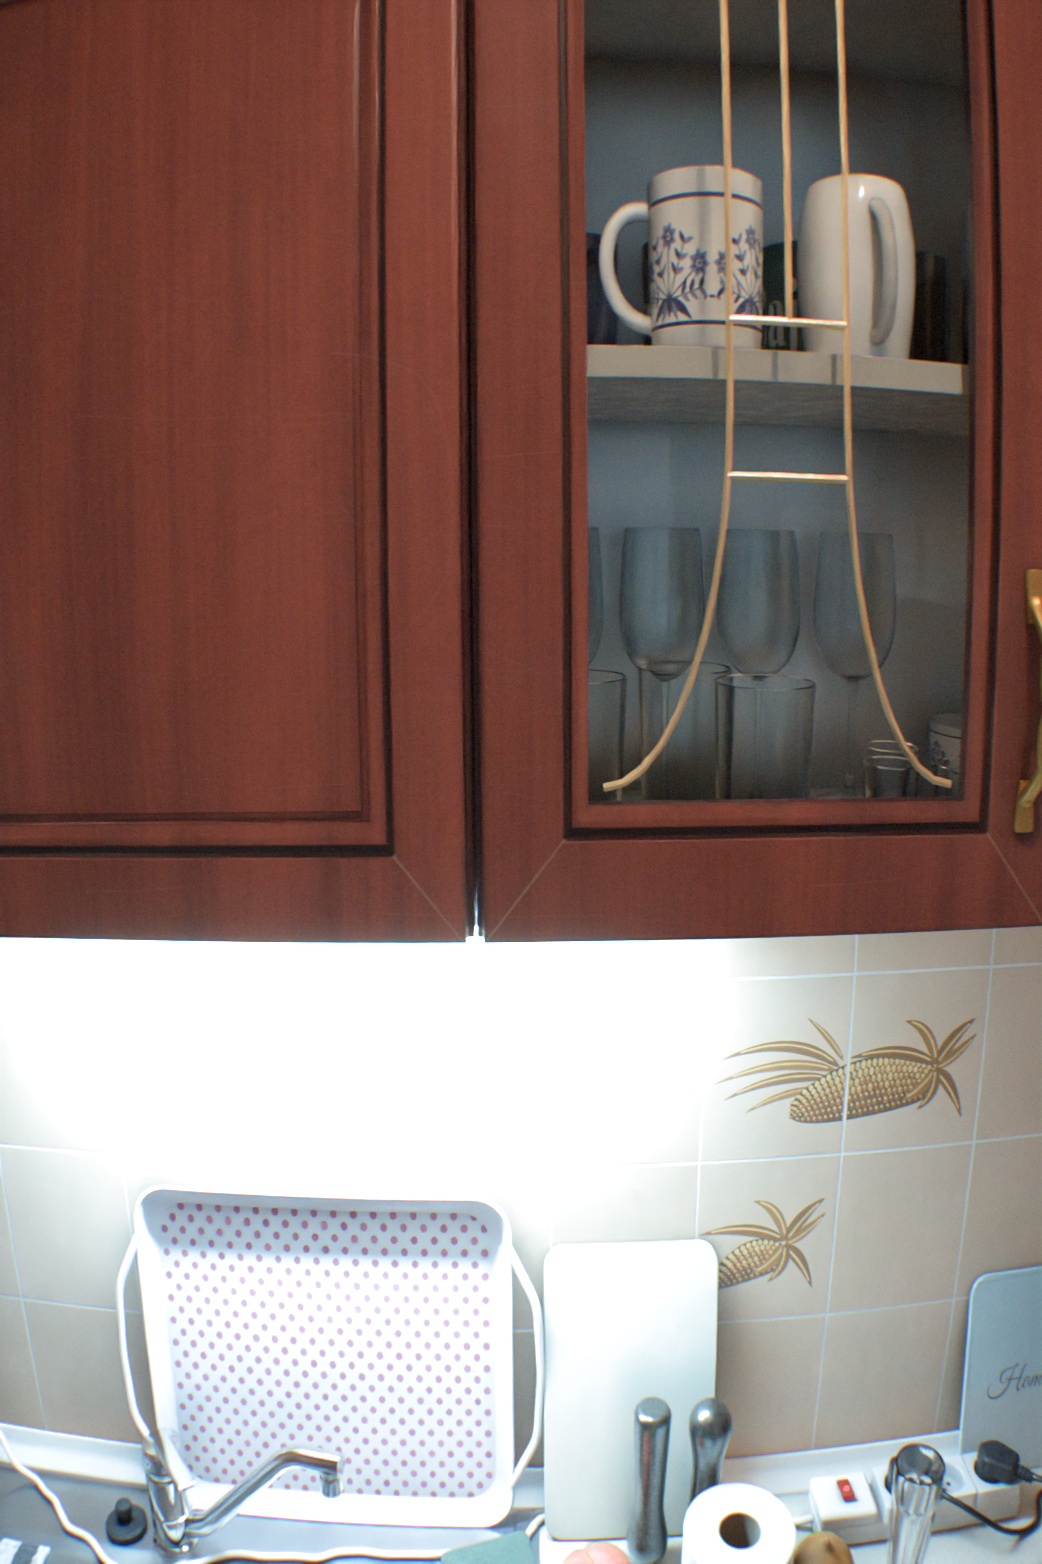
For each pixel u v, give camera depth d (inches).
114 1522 39.01
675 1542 39.43
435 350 23.31
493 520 23.93
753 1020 38.85
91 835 25.29
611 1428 39.78
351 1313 40.37
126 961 38.51
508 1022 38.84
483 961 38.46
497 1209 39.24
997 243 22.93
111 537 24.18
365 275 23.25
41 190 22.77
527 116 22.42
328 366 23.58
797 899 25.36
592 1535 39.66
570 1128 39.53
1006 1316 40.59
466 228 23.57
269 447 23.87
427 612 24.27
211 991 38.68
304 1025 38.88
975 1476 38.86
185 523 24.14
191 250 23.10
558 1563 38.70
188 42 22.25
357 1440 40.93
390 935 25.50
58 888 25.33
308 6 22.16
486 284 23.06
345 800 25.22
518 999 38.69
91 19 22.09
